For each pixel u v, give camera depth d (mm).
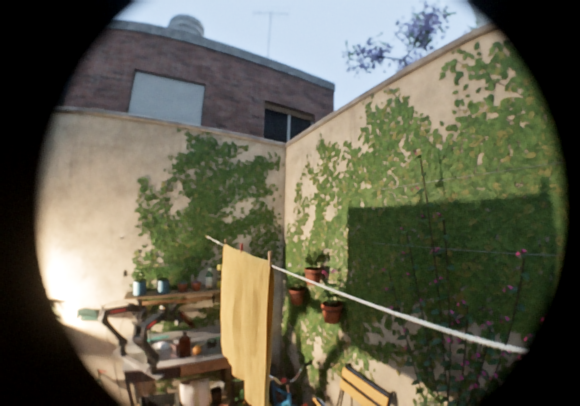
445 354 1059
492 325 801
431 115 1217
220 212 2366
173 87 4722
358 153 1710
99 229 1827
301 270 2313
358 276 1630
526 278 721
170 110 4683
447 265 1027
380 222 1490
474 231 1001
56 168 1655
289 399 1759
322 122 2107
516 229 849
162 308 1706
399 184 1380
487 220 954
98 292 1786
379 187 1521
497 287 893
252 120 5548
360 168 1679
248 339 988
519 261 829
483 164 976
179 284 2020
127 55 4190
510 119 877
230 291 1368
